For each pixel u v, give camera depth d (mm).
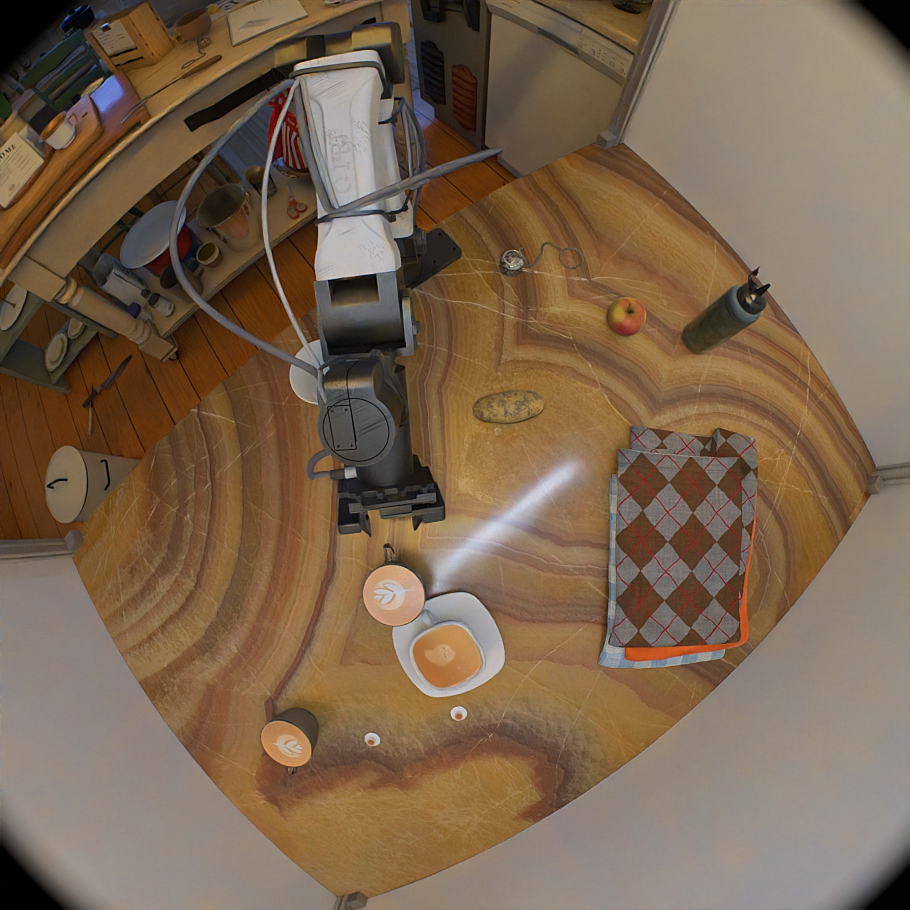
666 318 625
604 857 383
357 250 286
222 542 584
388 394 301
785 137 387
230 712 552
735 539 549
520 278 632
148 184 758
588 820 471
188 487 594
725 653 563
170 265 1144
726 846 282
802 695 399
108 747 397
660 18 359
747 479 559
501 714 556
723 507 562
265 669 562
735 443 581
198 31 594
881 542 480
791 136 377
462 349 618
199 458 599
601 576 580
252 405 609
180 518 588
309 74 210
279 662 564
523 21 762
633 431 596
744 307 462
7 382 1453
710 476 573
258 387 612
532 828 522
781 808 276
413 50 1658
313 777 540
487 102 1203
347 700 558
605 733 550
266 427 605
